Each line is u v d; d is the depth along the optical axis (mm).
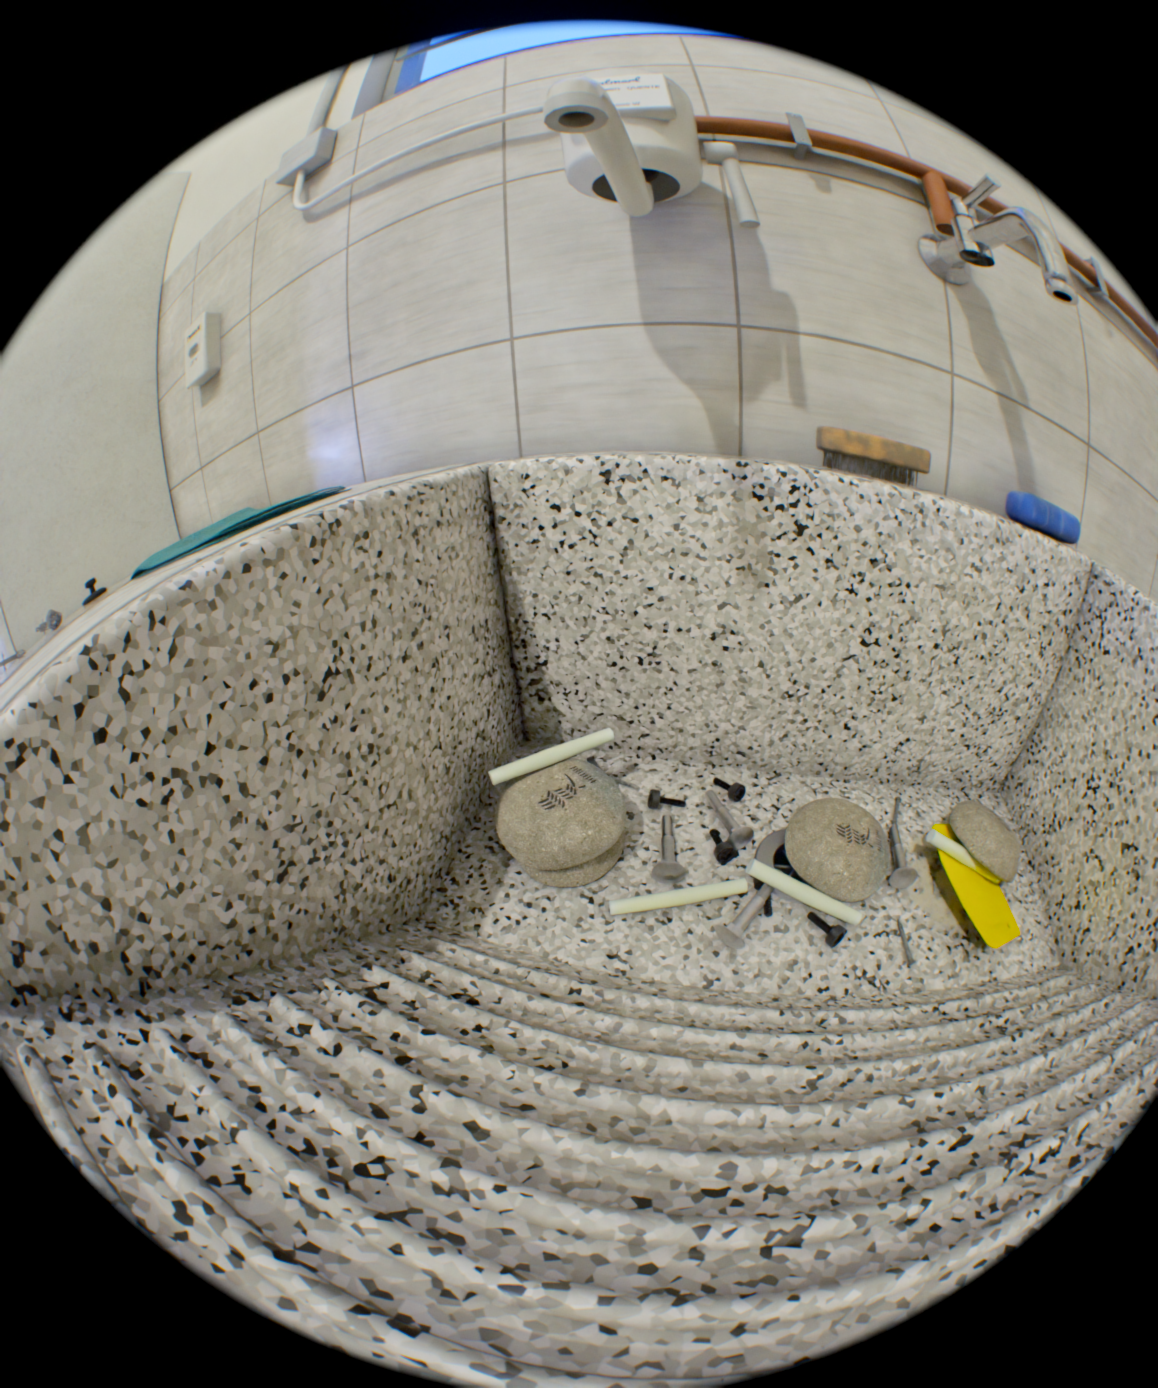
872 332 206
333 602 184
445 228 216
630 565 316
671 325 259
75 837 61
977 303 134
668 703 378
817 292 201
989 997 147
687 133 78
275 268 231
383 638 226
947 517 217
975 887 225
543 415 333
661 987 231
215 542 180
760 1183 66
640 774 400
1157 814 89
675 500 278
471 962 225
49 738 54
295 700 169
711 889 283
